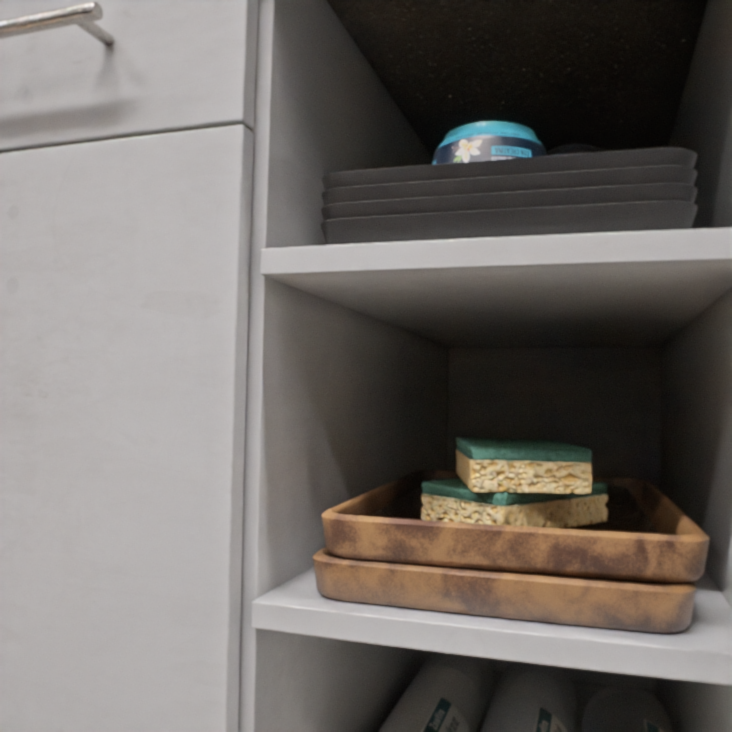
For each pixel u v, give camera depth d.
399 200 0.482
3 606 0.533
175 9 0.511
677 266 0.431
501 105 0.826
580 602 0.435
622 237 0.423
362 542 0.476
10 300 0.544
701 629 0.437
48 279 0.534
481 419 1.110
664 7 0.606
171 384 0.497
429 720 0.711
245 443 0.500
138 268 0.510
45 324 0.533
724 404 0.527
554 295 0.561
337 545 0.482
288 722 0.544
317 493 0.600
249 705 0.490
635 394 1.044
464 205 0.470
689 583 0.432
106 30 0.529
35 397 0.532
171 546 0.491
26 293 0.540
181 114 0.505
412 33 0.666
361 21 0.646
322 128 0.604
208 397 0.488
